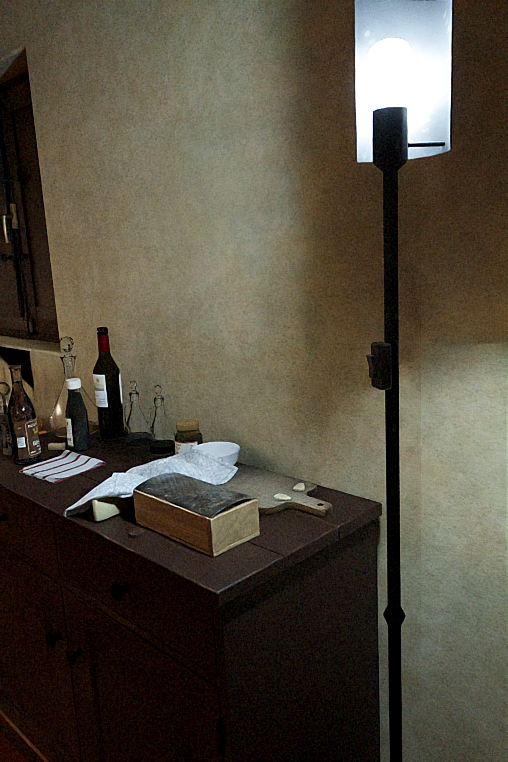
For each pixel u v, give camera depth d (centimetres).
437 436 121.2
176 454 155.8
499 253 106.8
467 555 121.3
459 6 104.3
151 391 184.5
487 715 124.5
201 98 149.1
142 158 168.3
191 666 112.3
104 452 173.1
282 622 114.1
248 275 148.7
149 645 121.1
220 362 161.1
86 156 186.2
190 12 146.7
